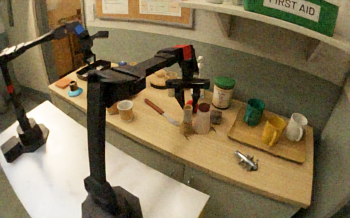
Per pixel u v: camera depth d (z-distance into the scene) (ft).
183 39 2.982
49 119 2.888
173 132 2.398
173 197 1.991
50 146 2.410
